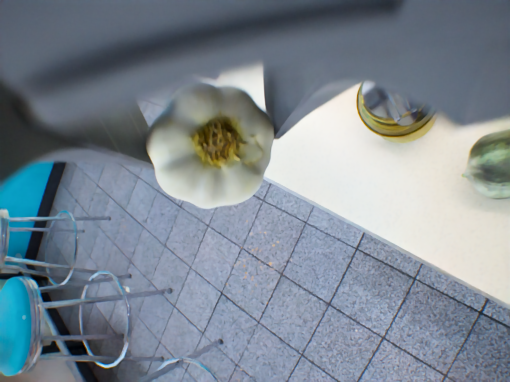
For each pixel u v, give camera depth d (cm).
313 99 8.7
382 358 91.7
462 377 78.3
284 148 36.9
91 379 168.7
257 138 12.3
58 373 161.9
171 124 11.6
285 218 121.2
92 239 197.0
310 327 107.2
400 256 95.3
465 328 80.6
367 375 93.0
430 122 26.8
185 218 151.2
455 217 25.5
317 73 7.0
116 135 9.6
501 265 22.8
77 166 229.1
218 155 11.8
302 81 8.2
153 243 161.2
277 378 109.9
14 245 231.7
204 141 11.6
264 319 117.9
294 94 9.2
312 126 35.4
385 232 28.8
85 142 7.4
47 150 5.8
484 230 24.0
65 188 235.0
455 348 80.9
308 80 7.8
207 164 11.8
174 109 11.9
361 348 96.0
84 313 189.4
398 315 91.9
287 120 10.9
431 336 85.2
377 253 99.6
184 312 141.0
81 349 185.5
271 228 123.8
